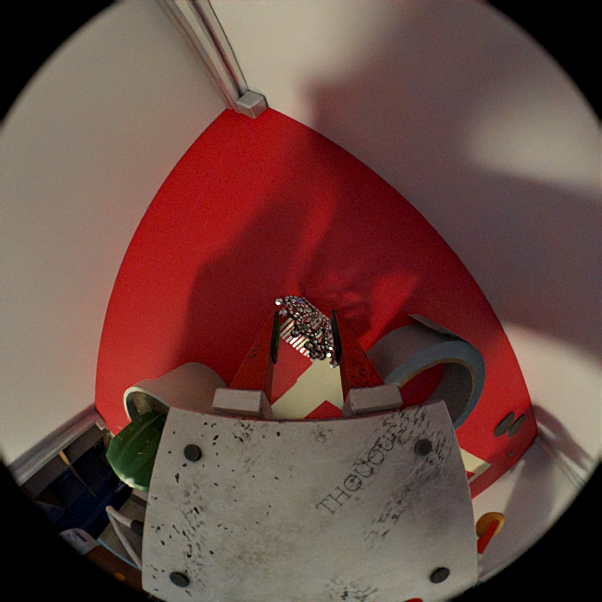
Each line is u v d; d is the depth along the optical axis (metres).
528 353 0.111
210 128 0.135
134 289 0.161
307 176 0.137
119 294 0.163
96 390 0.197
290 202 0.141
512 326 0.120
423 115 0.056
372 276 0.144
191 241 0.150
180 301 0.158
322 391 0.159
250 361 0.094
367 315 0.148
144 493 0.116
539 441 0.141
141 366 0.173
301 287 0.149
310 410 0.163
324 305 0.149
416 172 0.098
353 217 0.139
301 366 0.157
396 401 0.069
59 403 0.106
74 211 0.073
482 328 0.142
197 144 0.138
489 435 0.159
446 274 0.139
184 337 0.162
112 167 0.084
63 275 0.088
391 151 0.098
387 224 0.138
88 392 0.178
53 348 0.093
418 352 0.104
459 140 0.053
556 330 0.060
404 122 0.069
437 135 0.061
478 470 0.172
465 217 0.093
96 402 0.204
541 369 0.095
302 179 0.138
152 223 0.150
